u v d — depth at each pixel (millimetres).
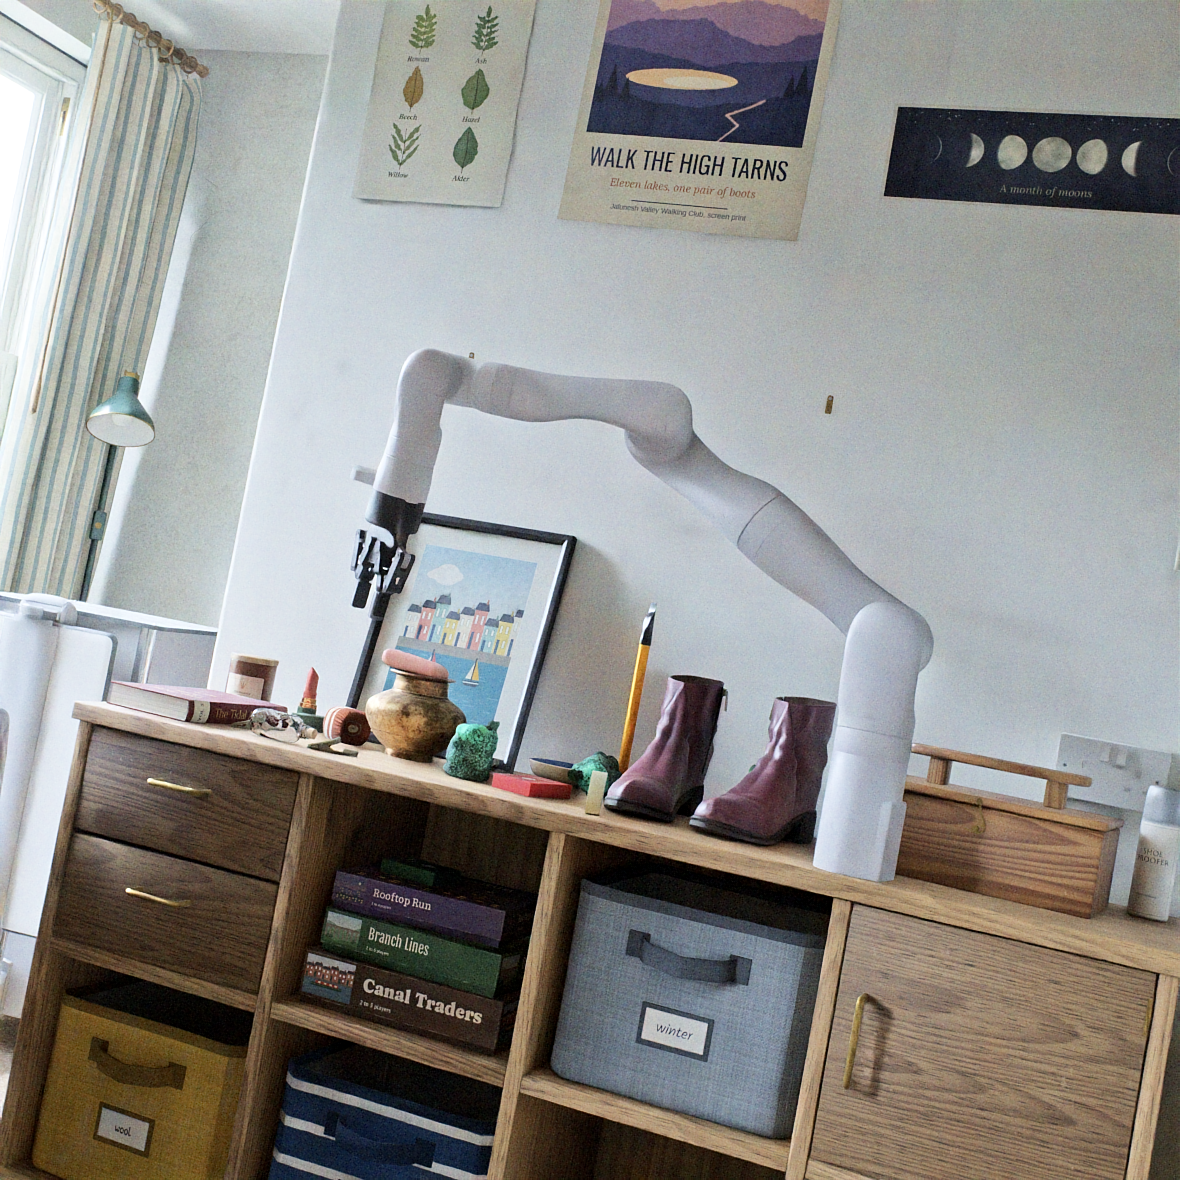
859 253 2432
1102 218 2314
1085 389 2296
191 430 4502
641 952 2011
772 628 2416
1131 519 2255
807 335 2447
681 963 1974
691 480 2118
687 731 2256
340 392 2718
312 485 2717
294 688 2686
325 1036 2327
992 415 2337
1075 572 2274
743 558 2443
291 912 2180
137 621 3126
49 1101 2295
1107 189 2313
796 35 2502
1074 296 2316
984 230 2371
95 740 2308
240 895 2200
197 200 4580
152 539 4508
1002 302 2350
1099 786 2198
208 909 2214
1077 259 2320
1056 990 1824
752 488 2052
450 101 2702
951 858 2010
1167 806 2060
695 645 2454
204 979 2214
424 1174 2098
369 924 2176
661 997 2013
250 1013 2558
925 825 2028
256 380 4446
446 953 2129
